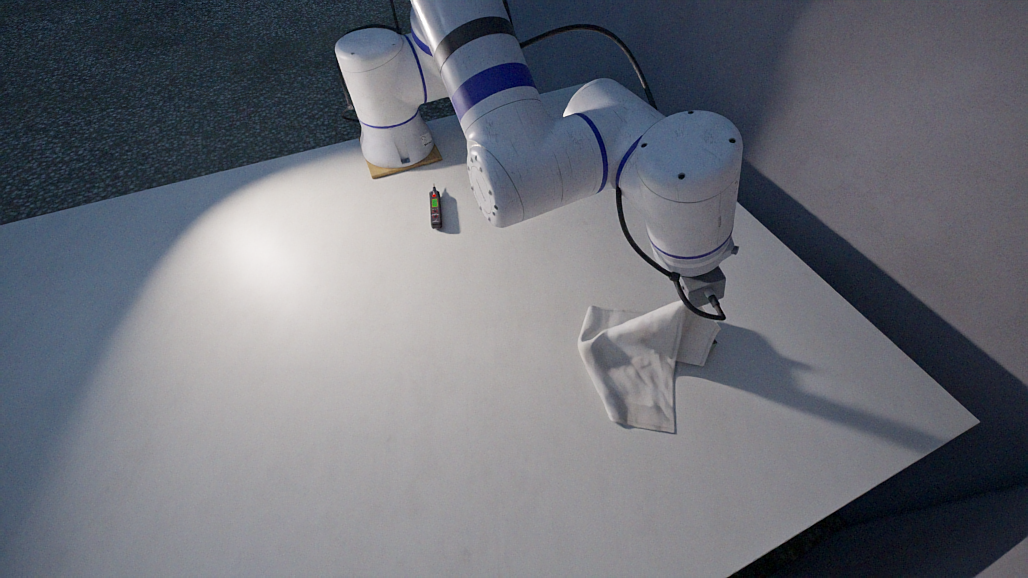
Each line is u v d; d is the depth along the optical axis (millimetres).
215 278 933
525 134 451
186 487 675
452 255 967
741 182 1301
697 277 565
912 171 879
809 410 741
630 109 493
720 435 716
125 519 648
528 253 968
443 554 617
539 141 456
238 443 716
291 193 1102
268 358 813
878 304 1039
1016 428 864
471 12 443
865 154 951
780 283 910
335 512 651
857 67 908
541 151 454
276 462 697
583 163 470
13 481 683
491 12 450
